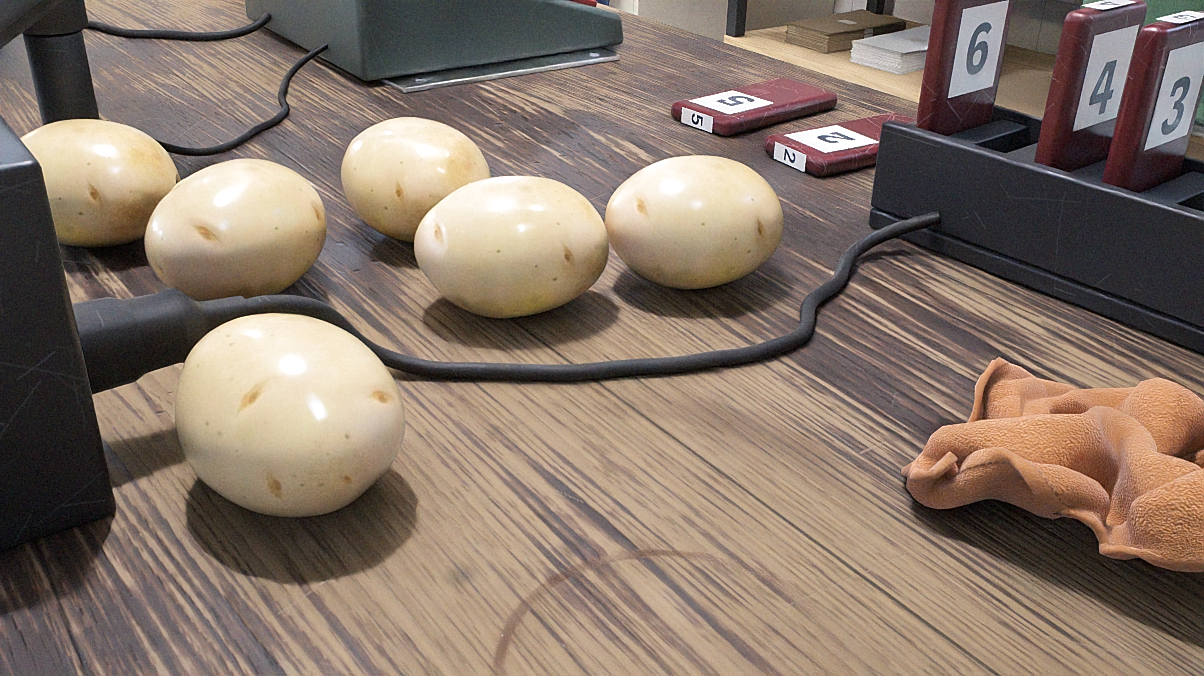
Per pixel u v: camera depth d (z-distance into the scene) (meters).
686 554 0.366
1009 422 0.381
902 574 0.361
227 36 0.956
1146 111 0.501
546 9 0.907
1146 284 0.508
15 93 0.808
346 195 0.574
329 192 0.650
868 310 0.530
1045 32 2.788
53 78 0.617
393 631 0.332
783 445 0.426
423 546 0.367
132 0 1.093
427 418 0.436
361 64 0.837
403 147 0.550
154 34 0.959
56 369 0.346
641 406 0.448
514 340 0.495
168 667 0.318
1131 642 0.336
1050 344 0.504
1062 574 0.363
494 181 0.494
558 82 0.873
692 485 0.401
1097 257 0.522
